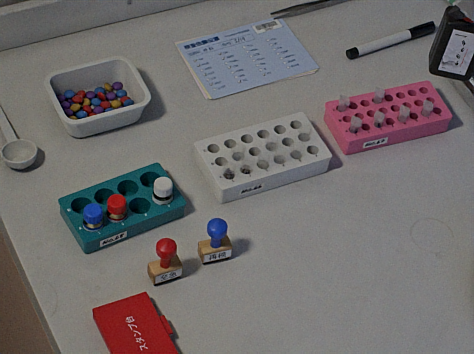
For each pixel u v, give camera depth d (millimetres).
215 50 1542
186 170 1404
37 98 1442
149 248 1321
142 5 1551
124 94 1456
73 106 1420
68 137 1409
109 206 1296
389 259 1364
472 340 1308
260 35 1573
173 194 1347
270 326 1279
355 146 1453
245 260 1332
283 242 1357
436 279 1356
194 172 1404
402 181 1445
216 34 1562
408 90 1511
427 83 1525
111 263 1300
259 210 1382
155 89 1482
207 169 1378
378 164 1458
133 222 1312
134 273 1296
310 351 1266
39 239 1305
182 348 1243
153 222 1332
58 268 1284
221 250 1310
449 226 1410
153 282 1282
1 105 1425
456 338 1306
